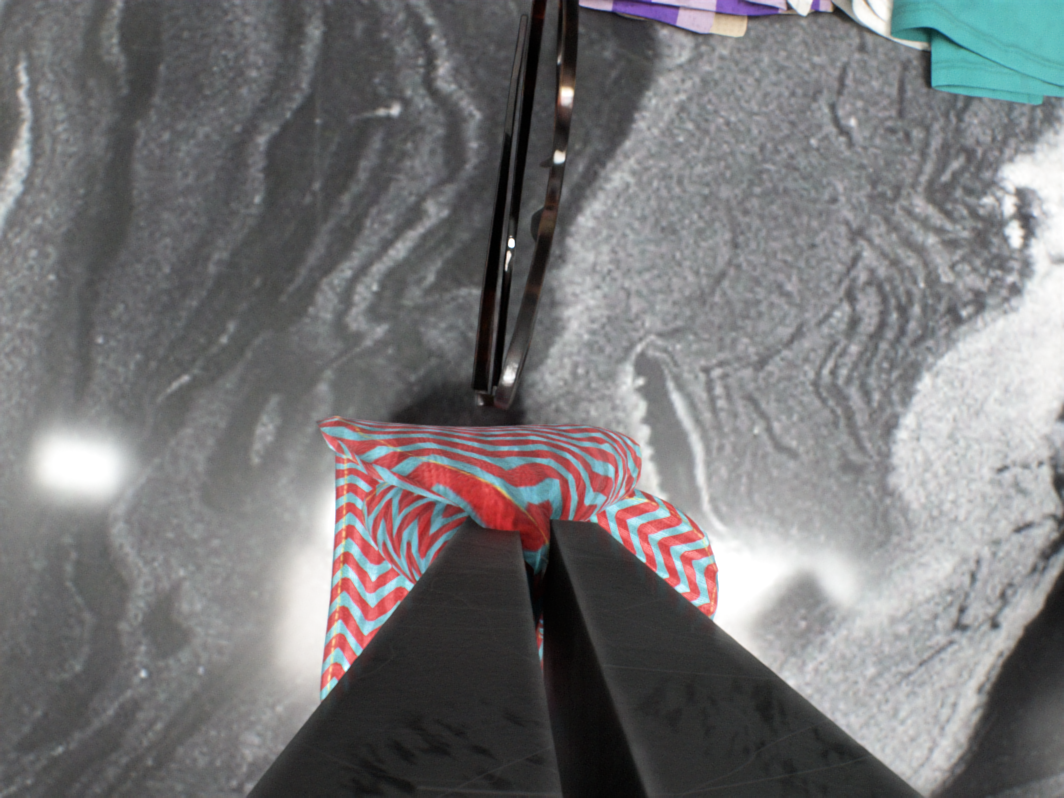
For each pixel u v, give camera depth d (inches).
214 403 10.25
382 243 10.52
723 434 10.68
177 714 9.97
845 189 11.01
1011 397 11.00
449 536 5.34
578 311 10.64
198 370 10.26
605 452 5.74
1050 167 11.27
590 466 5.16
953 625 10.75
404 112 10.64
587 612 2.64
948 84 10.88
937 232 11.07
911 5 10.44
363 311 10.45
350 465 9.18
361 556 9.92
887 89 11.15
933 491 10.84
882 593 10.70
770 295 10.84
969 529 10.84
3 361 10.08
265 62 10.56
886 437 10.83
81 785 9.81
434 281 10.54
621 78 10.88
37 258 10.19
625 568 3.26
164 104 10.43
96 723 9.88
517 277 10.61
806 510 10.69
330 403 10.35
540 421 10.52
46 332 10.14
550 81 10.81
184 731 9.96
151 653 10.00
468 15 10.79
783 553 10.64
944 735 10.65
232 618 10.10
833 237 10.95
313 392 10.35
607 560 3.37
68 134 10.31
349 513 9.80
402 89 10.66
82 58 10.39
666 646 2.37
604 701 2.09
